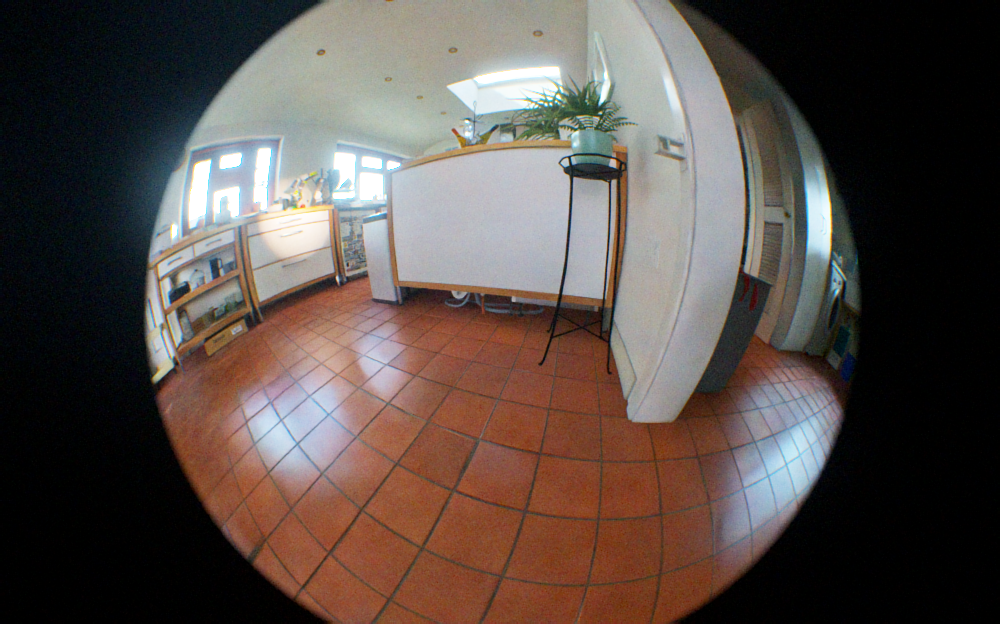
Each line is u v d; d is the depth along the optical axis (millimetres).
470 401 590
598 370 713
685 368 371
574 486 330
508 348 867
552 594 100
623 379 611
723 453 259
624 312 760
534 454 422
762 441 192
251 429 251
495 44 777
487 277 1051
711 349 331
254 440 228
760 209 600
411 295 1455
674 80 135
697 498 190
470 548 204
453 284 1122
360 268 2104
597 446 423
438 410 548
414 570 136
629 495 277
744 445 234
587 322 1064
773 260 567
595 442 435
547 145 707
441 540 213
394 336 935
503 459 411
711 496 171
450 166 877
